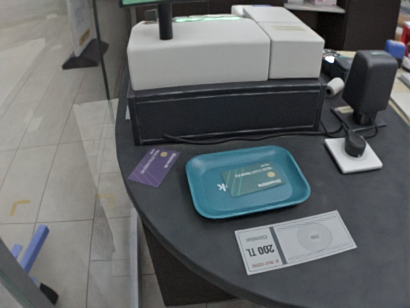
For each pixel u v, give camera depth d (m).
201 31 0.520
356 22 1.983
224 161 0.524
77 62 2.583
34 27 3.927
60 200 1.474
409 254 0.382
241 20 0.571
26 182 1.564
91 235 1.326
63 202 1.465
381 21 1.986
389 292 0.342
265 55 0.513
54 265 1.195
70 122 1.985
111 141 1.824
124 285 1.149
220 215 0.428
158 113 0.532
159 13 0.462
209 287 0.994
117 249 1.276
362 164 0.513
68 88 2.350
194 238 0.422
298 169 0.494
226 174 0.504
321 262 0.387
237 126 0.571
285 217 0.446
